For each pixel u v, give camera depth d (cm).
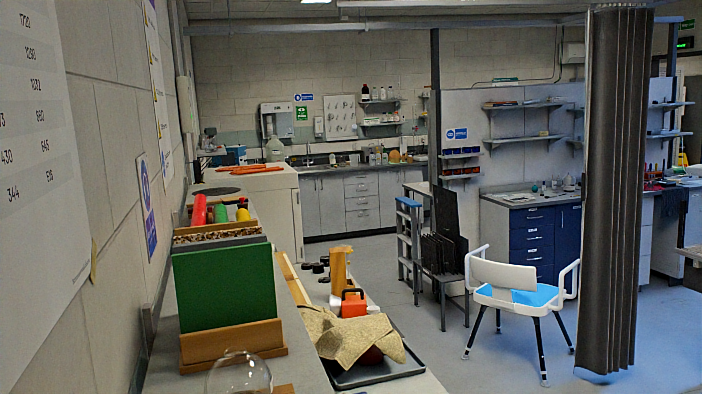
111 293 65.0
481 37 734.3
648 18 275.5
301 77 680.2
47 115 46.2
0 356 32.0
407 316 427.1
